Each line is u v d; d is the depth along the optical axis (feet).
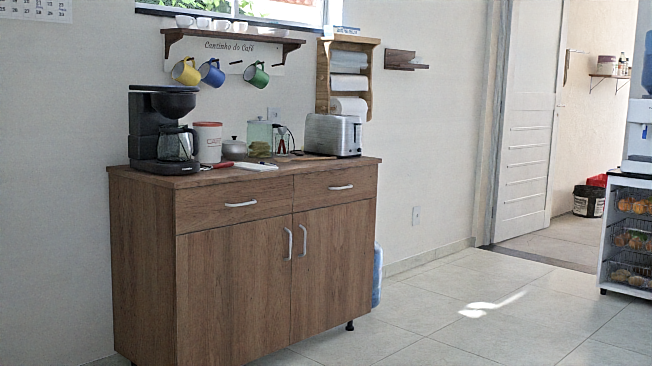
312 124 9.141
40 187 6.959
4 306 6.834
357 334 9.497
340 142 8.833
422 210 13.046
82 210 7.379
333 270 8.710
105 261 7.702
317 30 9.846
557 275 12.790
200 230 6.902
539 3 15.057
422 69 12.314
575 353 9.015
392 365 8.481
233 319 7.420
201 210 6.835
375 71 11.202
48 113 6.909
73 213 7.299
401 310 10.561
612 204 11.511
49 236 7.117
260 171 7.442
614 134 21.983
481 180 14.560
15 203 6.773
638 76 11.897
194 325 6.986
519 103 14.992
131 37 7.537
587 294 11.645
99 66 7.283
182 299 6.809
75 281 7.436
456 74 13.306
